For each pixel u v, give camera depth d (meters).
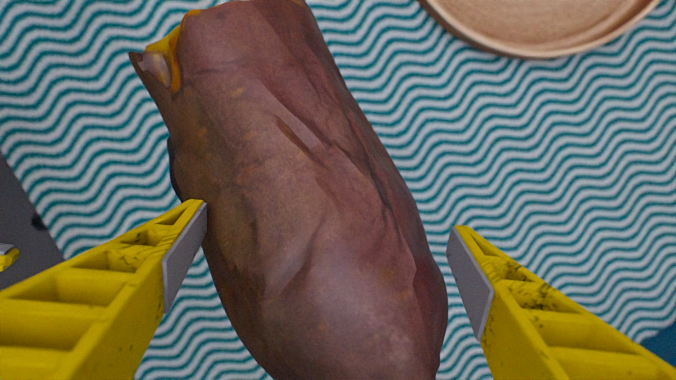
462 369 0.336
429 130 0.318
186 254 0.119
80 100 0.294
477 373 0.337
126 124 0.298
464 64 0.316
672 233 0.343
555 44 0.314
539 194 0.330
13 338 0.083
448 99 0.317
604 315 0.343
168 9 0.294
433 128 0.318
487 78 0.319
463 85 0.318
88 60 0.292
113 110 0.296
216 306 0.314
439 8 0.289
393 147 0.317
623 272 0.342
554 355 0.084
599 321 0.096
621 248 0.340
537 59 0.311
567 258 0.336
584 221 0.335
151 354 0.312
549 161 0.329
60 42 0.290
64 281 0.092
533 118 0.325
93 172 0.298
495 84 0.320
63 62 0.291
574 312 0.100
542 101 0.324
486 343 0.107
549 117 0.326
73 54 0.291
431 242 0.325
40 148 0.294
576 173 0.331
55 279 0.092
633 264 0.342
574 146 0.330
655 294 0.346
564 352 0.085
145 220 0.304
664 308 0.348
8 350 0.071
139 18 0.293
